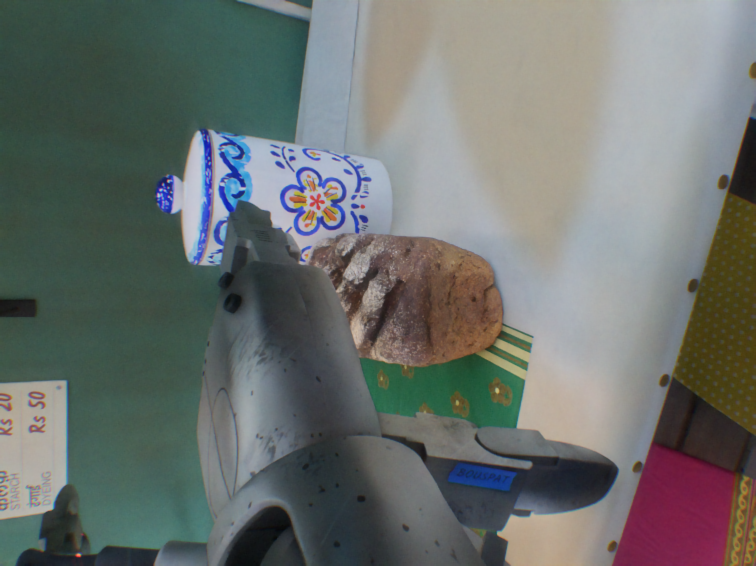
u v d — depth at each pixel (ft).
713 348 2.643
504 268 1.147
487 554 0.345
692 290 0.906
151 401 2.629
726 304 2.594
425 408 1.399
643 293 0.871
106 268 2.360
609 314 0.915
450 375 1.306
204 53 2.311
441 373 1.340
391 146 1.611
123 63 2.172
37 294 2.253
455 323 1.030
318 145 2.138
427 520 0.334
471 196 1.257
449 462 0.495
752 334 2.482
